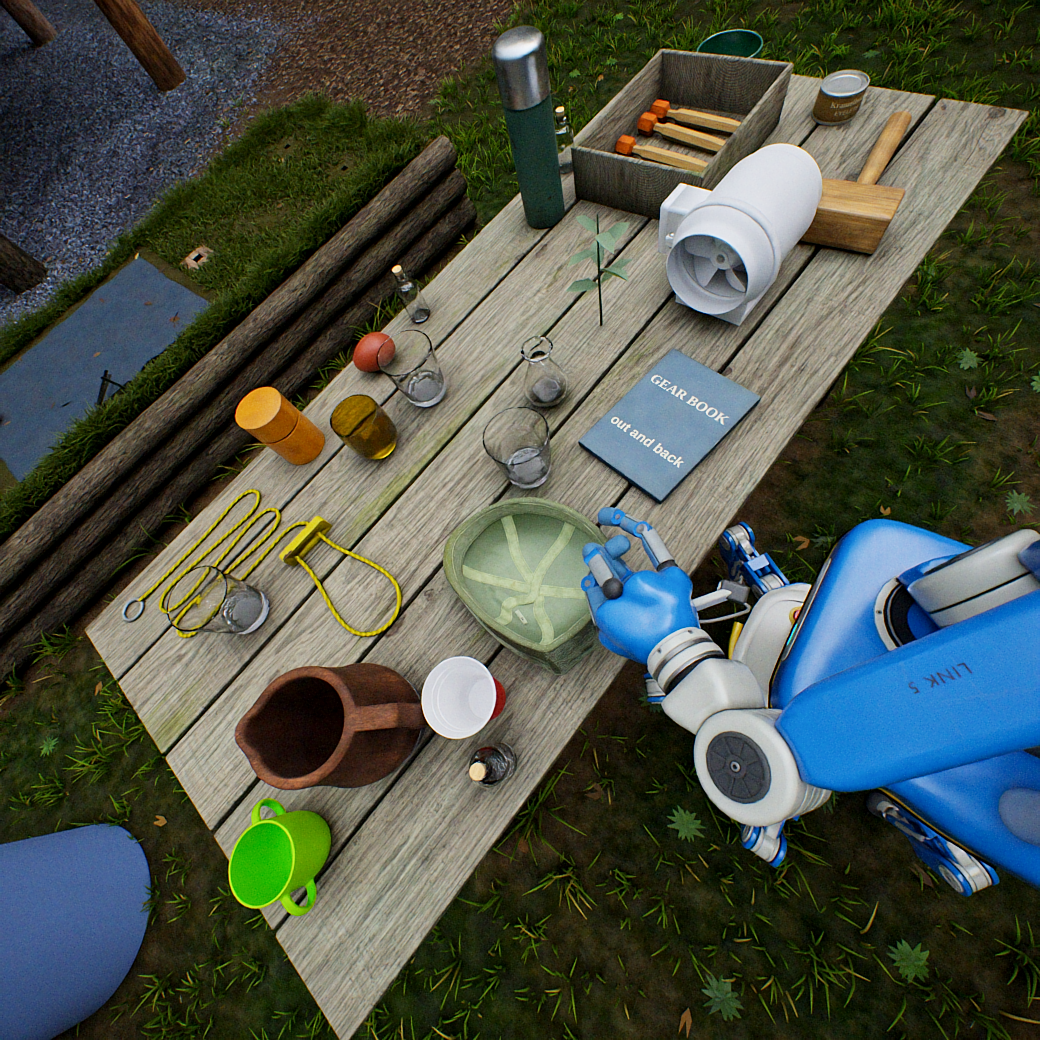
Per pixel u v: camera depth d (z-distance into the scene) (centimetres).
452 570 56.3
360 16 314.5
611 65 232.4
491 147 223.2
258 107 294.8
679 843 107.8
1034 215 151.1
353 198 169.1
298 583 69.5
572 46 238.8
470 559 61.7
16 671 160.7
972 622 24.2
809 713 28.7
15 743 154.3
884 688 26.1
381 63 282.7
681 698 35.3
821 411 129.8
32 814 143.5
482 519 59.2
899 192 67.0
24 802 144.0
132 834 134.8
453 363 79.7
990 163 72.6
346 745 42.0
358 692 45.2
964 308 143.8
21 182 326.5
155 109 326.9
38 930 103.3
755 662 93.5
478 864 51.3
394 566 67.2
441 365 80.1
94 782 138.3
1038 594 22.6
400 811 54.7
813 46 199.9
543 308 80.3
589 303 78.5
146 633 71.6
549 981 103.1
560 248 85.0
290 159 189.4
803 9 217.6
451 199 189.6
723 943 99.6
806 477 133.8
